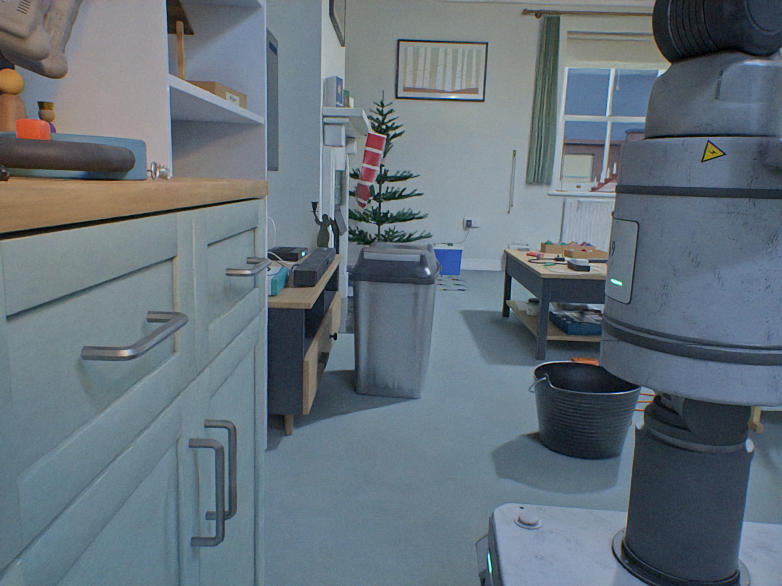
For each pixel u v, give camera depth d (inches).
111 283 18.61
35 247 14.15
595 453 75.89
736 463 36.03
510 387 102.14
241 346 34.05
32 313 14.62
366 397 95.09
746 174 30.81
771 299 31.62
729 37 32.34
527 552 40.56
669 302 33.39
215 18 67.40
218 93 57.78
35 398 14.88
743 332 32.01
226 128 69.42
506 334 137.27
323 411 88.89
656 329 34.05
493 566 41.45
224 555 33.31
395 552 56.33
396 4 218.54
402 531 59.66
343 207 166.96
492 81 223.10
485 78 222.00
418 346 93.20
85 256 16.42
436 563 54.97
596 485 70.23
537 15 218.60
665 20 35.11
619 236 36.26
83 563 17.63
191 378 25.57
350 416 87.40
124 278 19.49
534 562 39.55
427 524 61.01
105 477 18.10
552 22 215.55
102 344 18.17
